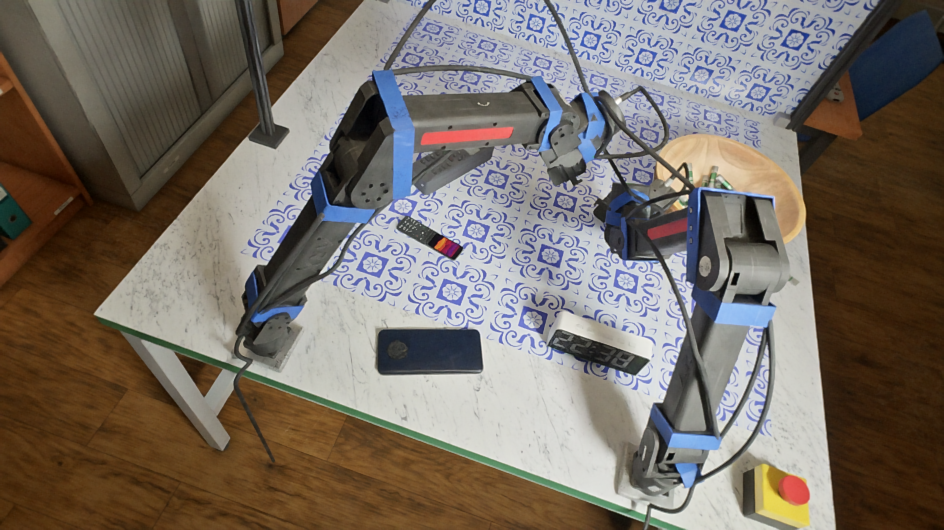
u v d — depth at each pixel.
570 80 1.386
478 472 1.500
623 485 0.801
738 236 0.643
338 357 0.867
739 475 0.851
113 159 1.639
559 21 0.686
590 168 1.207
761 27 1.261
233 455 1.434
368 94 0.591
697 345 0.658
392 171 0.606
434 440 0.824
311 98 1.207
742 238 0.644
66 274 1.660
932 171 2.619
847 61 1.239
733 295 0.607
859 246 2.243
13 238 1.597
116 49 1.543
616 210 0.912
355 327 0.901
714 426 0.685
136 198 1.792
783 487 0.768
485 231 1.059
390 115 0.569
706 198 0.626
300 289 0.716
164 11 1.673
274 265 0.725
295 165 1.087
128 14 1.544
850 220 2.328
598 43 1.405
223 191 1.023
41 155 1.654
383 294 0.944
